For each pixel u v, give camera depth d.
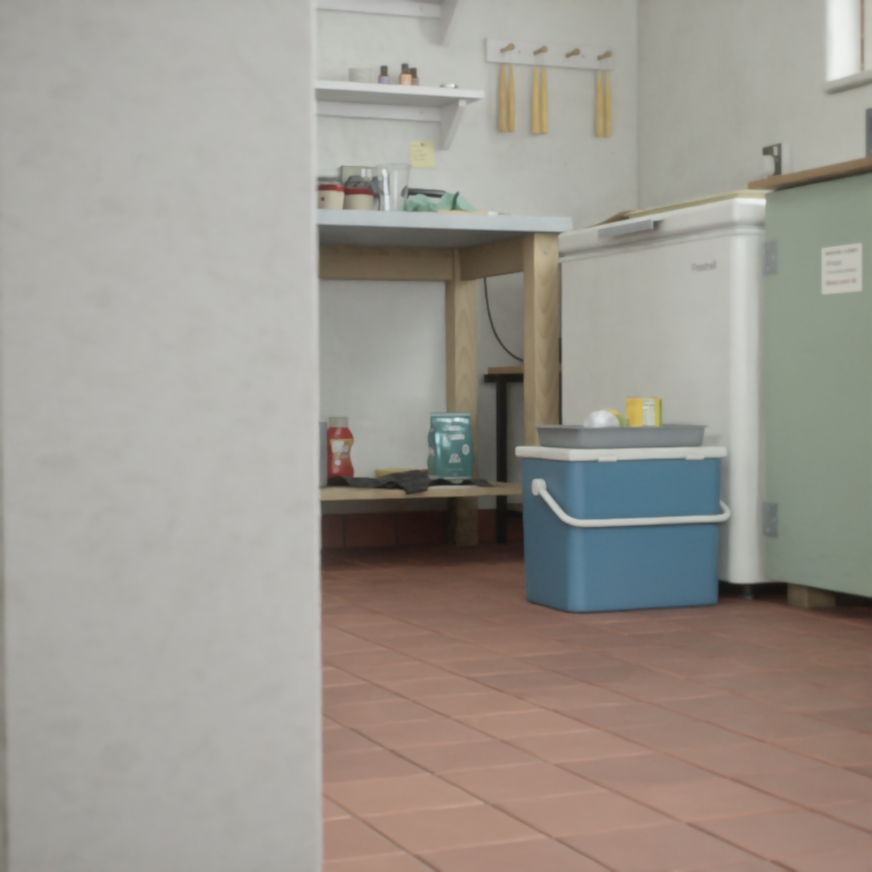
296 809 0.555
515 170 5.194
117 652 0.534
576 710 2.445
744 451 3.658
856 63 4.449
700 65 4.993
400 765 2.094
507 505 5.124
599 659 2.912
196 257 0.540
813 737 2.253
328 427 4.987
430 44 5.084
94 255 0.529
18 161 0.521
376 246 4.946
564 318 4.392
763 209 3.661
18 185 0.521
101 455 0.531
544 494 3.562
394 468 4.987
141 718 0.537
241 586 0.547
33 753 0.526
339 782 2.010
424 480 4.566
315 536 0.555
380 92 4.823
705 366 3.761
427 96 4.893
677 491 3.575
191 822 0.543
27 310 0.523
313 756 0.556
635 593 3.548
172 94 0.536
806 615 3.457
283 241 0.549
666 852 1.693
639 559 3.548
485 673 2.772
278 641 0.552
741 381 3.655
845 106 4.350
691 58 5.039
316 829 0.557
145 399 0.535
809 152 4.498
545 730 2.304
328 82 4.756
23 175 0.521
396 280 5.058
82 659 0.530
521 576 4.220
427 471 4.969
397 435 5.067
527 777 2.025
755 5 4.722
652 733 2.279
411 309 5.077
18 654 0.524
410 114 5.039
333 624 3.369
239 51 0.543
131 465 0.534
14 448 0.522
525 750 2.182
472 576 4.229
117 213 0.531
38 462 0.525
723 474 3.699
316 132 4.957
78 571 0.529
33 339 0.523
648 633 3.218
